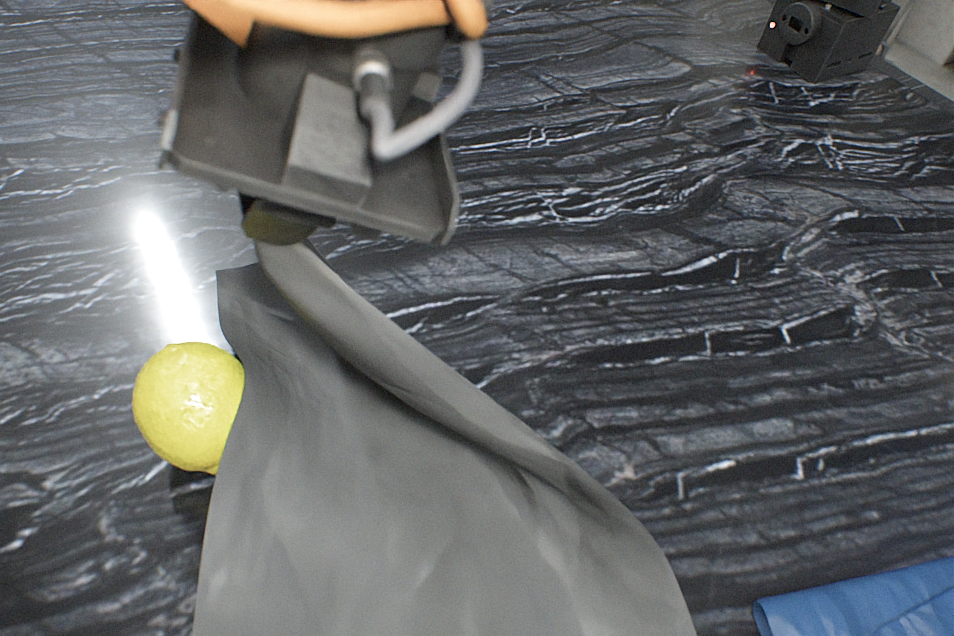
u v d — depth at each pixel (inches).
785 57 28.24
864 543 14.43
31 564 12.83
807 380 17.18
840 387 17.12
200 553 13.21
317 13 5.72
